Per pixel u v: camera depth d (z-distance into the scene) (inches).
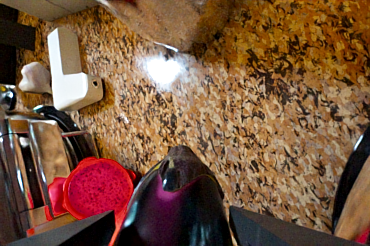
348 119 7.14
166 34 7.87
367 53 6.82
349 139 7.14
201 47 10.03
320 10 7.47
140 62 12.12
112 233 3.47
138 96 12.28
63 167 11.87
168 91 11.13
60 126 16.64
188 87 10.47
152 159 11.85
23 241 2.15
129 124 12.74
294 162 8.06
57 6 14.61
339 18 7.19
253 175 8.90
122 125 13.06
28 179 10.39
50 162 11.41
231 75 9.29
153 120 11.73
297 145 7.99
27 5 14.72
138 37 12.15
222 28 9.27
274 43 8.32
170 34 7.89
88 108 14.87
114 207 10.60
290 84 8.06
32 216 9.78
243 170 9.13
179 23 7.39
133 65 12.42
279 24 8.20
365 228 2.89
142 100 12.12
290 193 8.16
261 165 8.72
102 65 13.92
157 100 11.54
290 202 8.17
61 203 10.98
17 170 10.08
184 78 10.58
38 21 18.38
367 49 6.82
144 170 12.20
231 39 9.24
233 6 9.15
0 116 11.30
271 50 8.38
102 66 13.92
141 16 6.84
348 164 7.07
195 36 8.55
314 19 7.58
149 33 7.91
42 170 10.93
